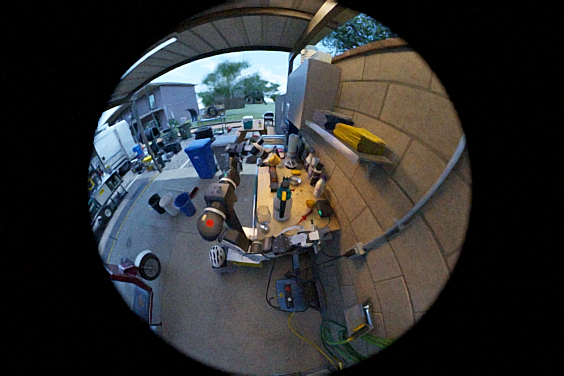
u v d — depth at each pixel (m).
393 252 0.287
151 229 1.179
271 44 0.967
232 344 0.392
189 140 4.464
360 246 0.470
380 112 0.326
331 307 0.618
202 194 1.968
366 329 0.171
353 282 0.482
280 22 0.416
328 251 0.857
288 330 0.609
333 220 0.752
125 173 2.271
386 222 0.355
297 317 0.733
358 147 0.319
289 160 1.332
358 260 0.494
